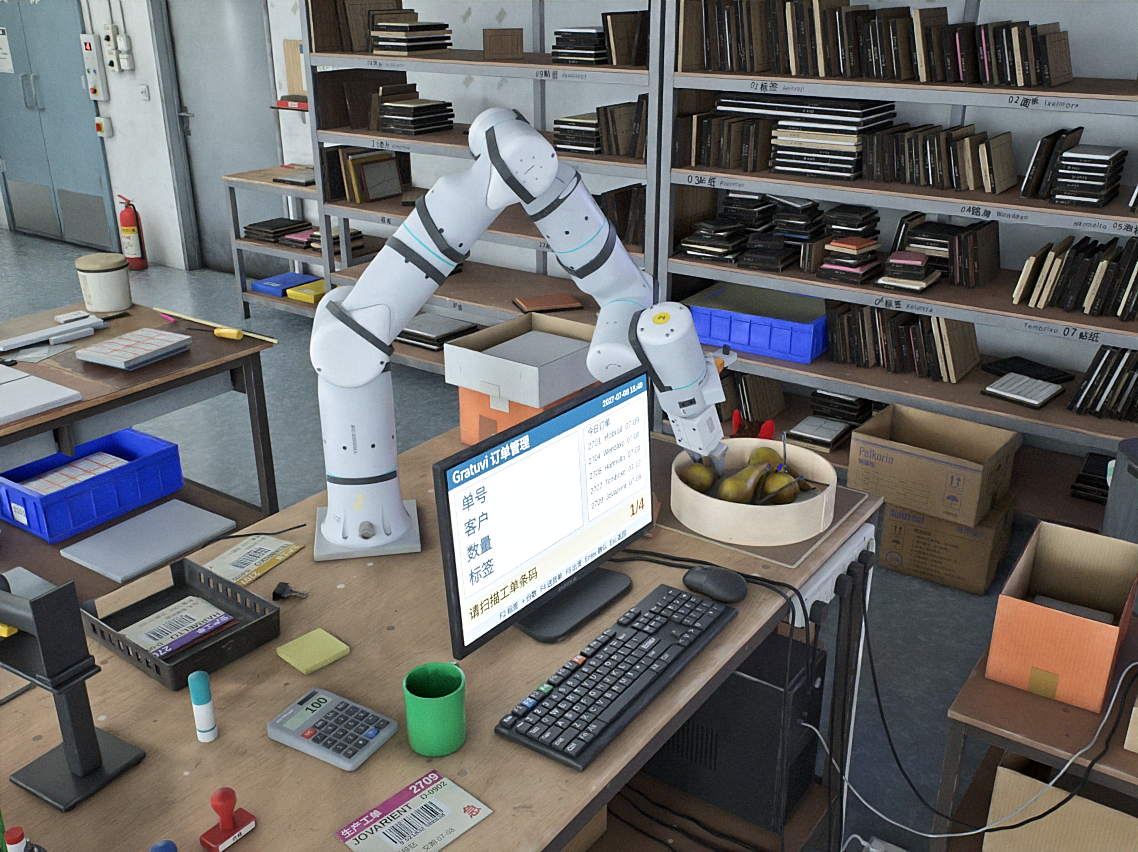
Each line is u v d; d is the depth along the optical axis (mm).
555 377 2119
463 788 1327
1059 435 3395
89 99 7103
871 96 3396
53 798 1292
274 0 5880
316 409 4841
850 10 3512
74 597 1263
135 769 1360
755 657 2147
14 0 7260
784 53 3648
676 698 1491
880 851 2308
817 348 3971
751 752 2148
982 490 3253
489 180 1626
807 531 1899
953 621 3244
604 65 4043
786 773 2122
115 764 1348
